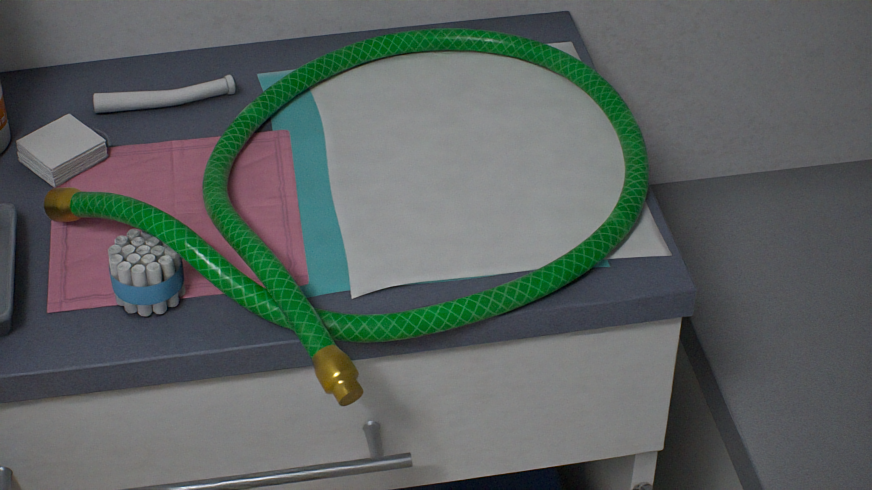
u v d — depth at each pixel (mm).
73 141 1121
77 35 1222
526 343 1039
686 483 1453
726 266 1347
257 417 1037
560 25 1274
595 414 1098
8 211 1060
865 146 1454
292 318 956
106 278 1033
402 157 1135
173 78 1216
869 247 1366
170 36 1239
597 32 1314
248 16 1241
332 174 1119
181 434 1035
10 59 1224
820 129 1430
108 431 1021
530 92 1198
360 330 978
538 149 1142
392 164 1128
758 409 1215
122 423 1018
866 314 1298
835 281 1331
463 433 1085
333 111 1179
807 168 1454
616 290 1026
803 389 1231
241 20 1243
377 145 1146
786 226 1388
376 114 1176
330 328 978
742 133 1416
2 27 1203
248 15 1241
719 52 1351
